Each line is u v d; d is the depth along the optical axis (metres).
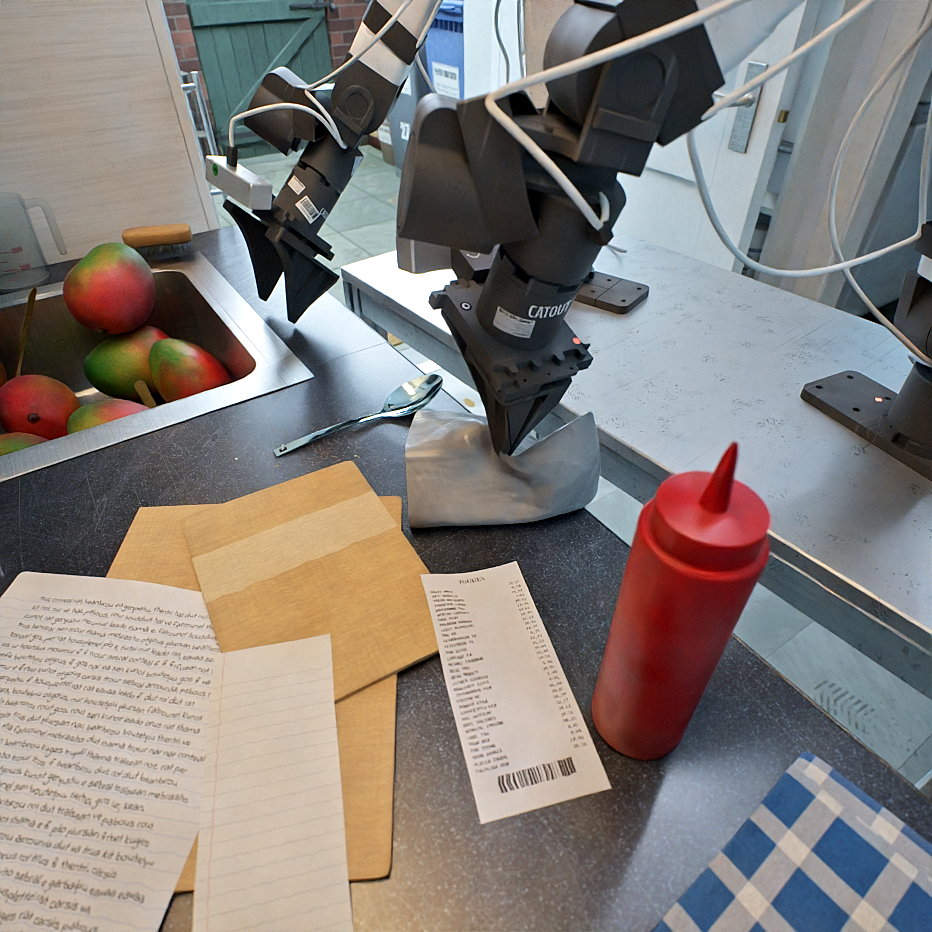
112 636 0.417
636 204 1.541
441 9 3.104
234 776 0.346
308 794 0.339
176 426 0.603
